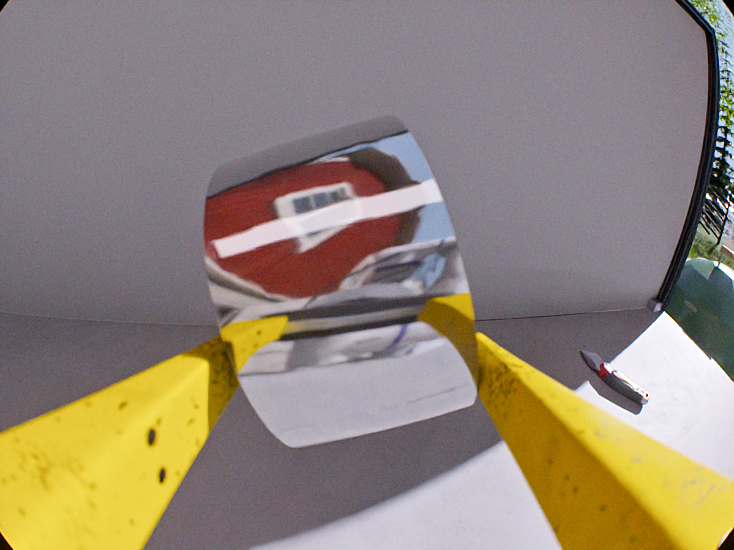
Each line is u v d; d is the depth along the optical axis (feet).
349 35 1.237
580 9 1.229
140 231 1.480
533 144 1.573
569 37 1.309
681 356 1.765
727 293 1.955
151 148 1.314
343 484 1.089
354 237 0.289
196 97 1.255
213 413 0.262
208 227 0.305
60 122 1.134
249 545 0.835
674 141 1.655
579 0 1.202
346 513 0.988
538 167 1.636
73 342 1.458
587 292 2.114
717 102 1.423
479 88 1.412
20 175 1.177
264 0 1.106
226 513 0.920
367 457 1.200
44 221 1.330
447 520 0.975
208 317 1.761
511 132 1.531
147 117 1.245
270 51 1.221
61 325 1.546
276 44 1.211
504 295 1.992
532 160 1.614
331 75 1.311
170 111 1.258
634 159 1.685
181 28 1.093
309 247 0.290
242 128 1.357
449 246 0.286
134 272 1.570
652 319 2.181
